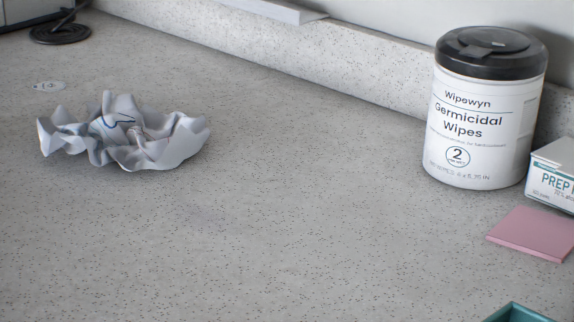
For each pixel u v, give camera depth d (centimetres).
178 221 100.2
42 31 145.1
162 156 106.9
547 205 105.2
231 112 123.4
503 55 100.0
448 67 101.8
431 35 119.3
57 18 151.7
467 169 106.0
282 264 93.9
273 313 87.0
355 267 93.8
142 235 97.6
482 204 105.0
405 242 97.9
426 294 90.2
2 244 95.4
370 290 90.5
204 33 141.8
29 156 111.5
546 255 95.7
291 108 124.9
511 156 105.5
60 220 99.6
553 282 92.4
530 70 100.2
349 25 125.4
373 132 119.6
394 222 101.2
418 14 119.2
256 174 109.4
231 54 140.1
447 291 90.7
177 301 88.1
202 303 88.0
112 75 132.6
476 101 101.6
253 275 92.1
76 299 87.9
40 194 104.1
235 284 90.7
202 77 132.9
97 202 103.0
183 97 127.0
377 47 122.7
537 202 105.7
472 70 100.0
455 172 106.8
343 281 91.6
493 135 103.4
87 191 105.0
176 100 126.1
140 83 130.5
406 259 95.2
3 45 141.2
